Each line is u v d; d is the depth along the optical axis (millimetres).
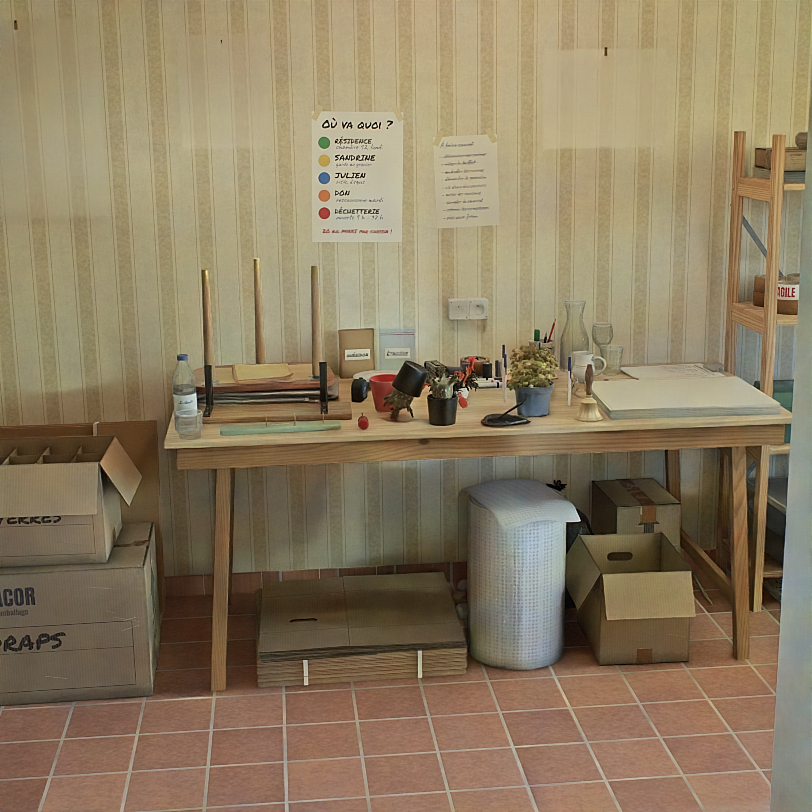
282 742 3491
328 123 4201
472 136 4259
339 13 4128
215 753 3438
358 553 4551
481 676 3866
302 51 4143
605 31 4228
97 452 3925
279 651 3797
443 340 4407
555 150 4299
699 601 4404
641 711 3636
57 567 3675
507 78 4229
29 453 3911
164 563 4485
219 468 3641
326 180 4242
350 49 4157
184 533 4468
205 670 3932
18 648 3683
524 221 4343
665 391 3934
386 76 4188
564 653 4015
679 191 4375
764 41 4289
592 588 3865
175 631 4220
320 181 4241
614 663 3921
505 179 4304
